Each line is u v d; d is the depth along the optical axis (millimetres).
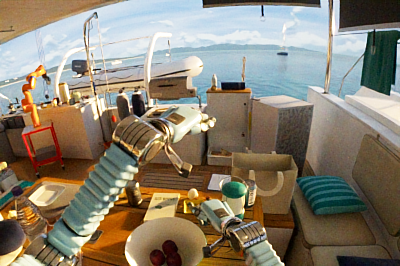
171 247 682
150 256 659
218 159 2689
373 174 1077
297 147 2051
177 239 745
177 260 637
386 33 916
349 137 1503
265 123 2016
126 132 357
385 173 951
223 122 2785
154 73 3835
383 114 1216
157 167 2846
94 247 785
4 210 1028
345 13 1292
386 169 943
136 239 709
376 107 1375
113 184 356
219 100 2662
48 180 1283
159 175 1801
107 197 361
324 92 2105
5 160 3417
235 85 2590
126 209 977
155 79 2639
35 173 3050
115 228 872
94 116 3199
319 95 2160
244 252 442
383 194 953
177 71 3847
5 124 3486
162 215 898
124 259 728
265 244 437
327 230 1042
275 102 1981
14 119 3354
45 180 1286
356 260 683
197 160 2761
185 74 3917
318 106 2208
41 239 348
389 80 976
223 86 2631
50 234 351
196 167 2748
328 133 1945
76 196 366
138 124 362
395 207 832
